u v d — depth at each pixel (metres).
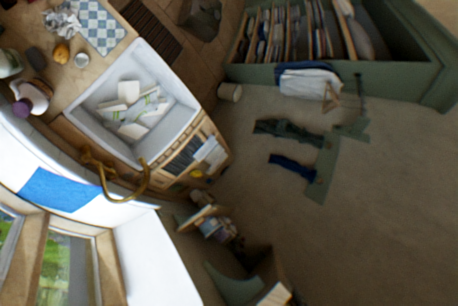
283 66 0.404
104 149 0.595
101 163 0.517
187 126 0.613
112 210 0.335
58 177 0.378
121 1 1.651
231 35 1.623
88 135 0.610
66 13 0.656
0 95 0.534
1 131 0.405
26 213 0.275
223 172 0.473
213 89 1.500
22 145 0.400
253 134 0.512
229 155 0.523
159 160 0.571
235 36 1.581
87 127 0.633
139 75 0.876
